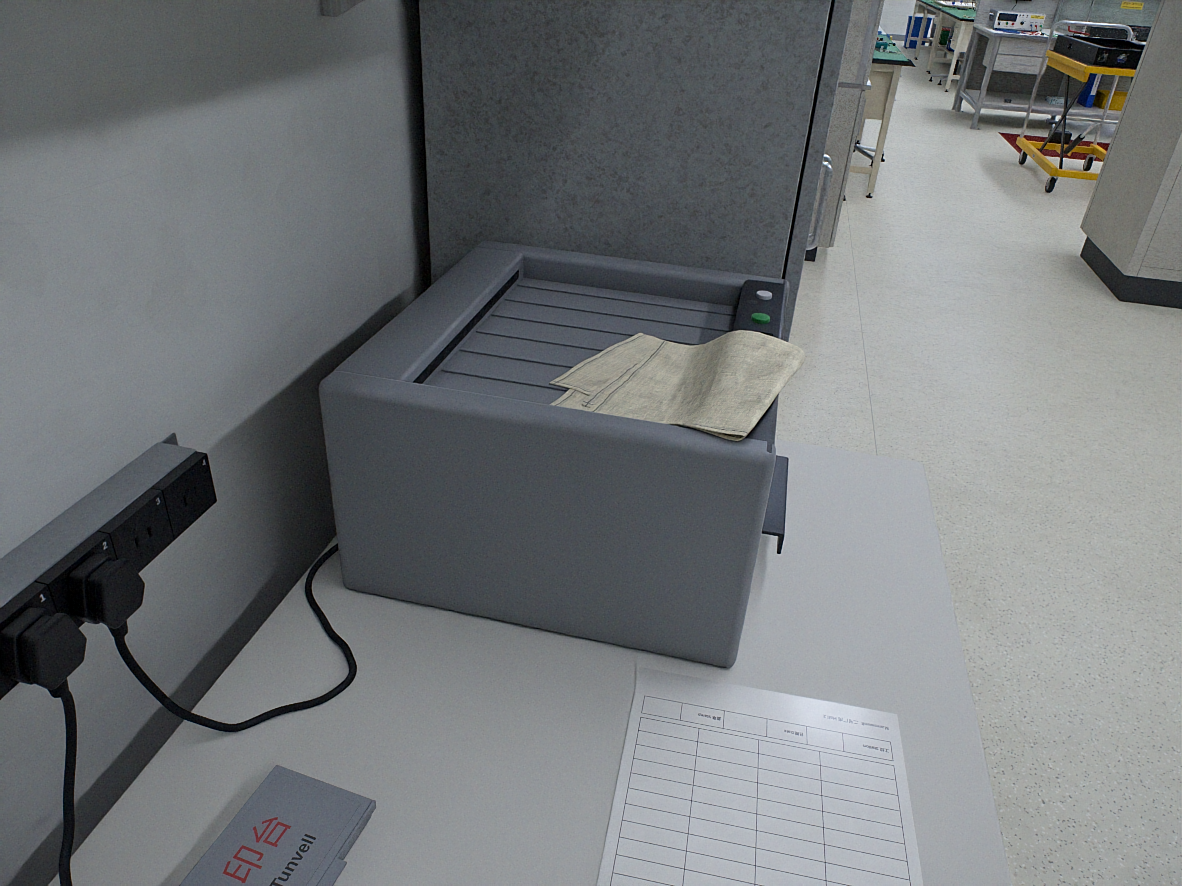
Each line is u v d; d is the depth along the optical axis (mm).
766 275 958
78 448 567
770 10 828
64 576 514
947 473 2422
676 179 928
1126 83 7931
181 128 614
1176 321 3594
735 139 894
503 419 630
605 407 696
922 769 630
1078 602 1962
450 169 981
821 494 942
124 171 567
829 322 3361
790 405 2729
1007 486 2380
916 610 784
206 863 519
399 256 1015
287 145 748
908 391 2866
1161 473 2491
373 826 565
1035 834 1431
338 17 796
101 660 623
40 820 589
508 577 706
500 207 990
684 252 967
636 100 897
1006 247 4392
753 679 698
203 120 635
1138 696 1717
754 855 562
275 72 713
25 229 499
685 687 685
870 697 688
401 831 563
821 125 870
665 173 928
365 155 891
